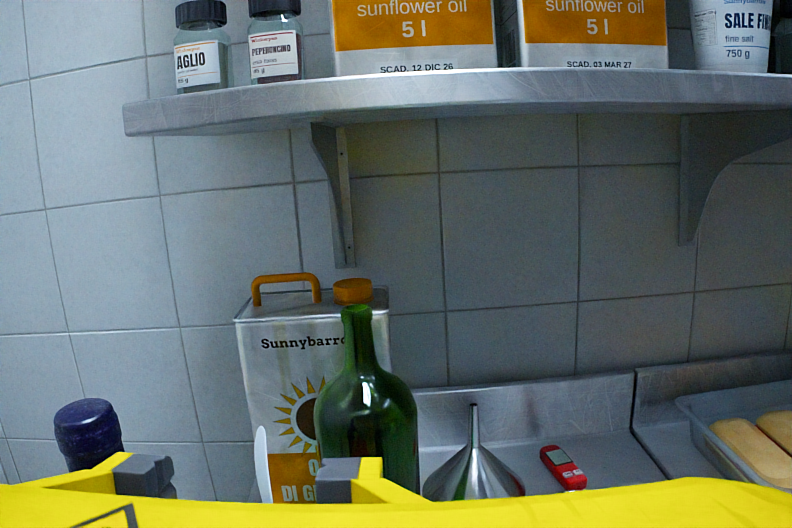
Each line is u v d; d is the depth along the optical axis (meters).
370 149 0.737
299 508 0.080
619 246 0.771
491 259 0.775
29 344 0.805
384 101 0.430
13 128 0.720
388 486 0.108
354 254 0.763
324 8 0.689
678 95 0.427
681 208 0.748
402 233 0.765
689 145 0.724
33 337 0.802
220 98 0.428
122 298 0.786
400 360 0.811
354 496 0.112
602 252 0.773
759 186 0.748
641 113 0.724
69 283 0.780
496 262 0.776
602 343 0.808
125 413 0.835
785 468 0.578
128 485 0.115
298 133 0.731
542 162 0.741
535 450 0.785
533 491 0.689
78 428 0.225
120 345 0.805
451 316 0.795
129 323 0.796
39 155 0.731
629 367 0.818
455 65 0.508
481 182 0.748
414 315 0.795
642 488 0.079
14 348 0.807
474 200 0.754
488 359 0.812
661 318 0.799
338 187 0.715
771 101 0.427
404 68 0.507
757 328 0.805
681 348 0.811
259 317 0.567
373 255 0.773
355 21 0.494
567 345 0.808
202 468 0.859
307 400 0.583
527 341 0.806
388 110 0.452
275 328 0.562
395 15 0.494
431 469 0.762
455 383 0.821
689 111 0.626
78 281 0.779
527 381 0.797
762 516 0.061
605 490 0.081
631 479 0.684
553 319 0.797
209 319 0.795
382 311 0.558
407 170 0.744
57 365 0.814
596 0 0.489
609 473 0.705
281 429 0.591
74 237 0.763
